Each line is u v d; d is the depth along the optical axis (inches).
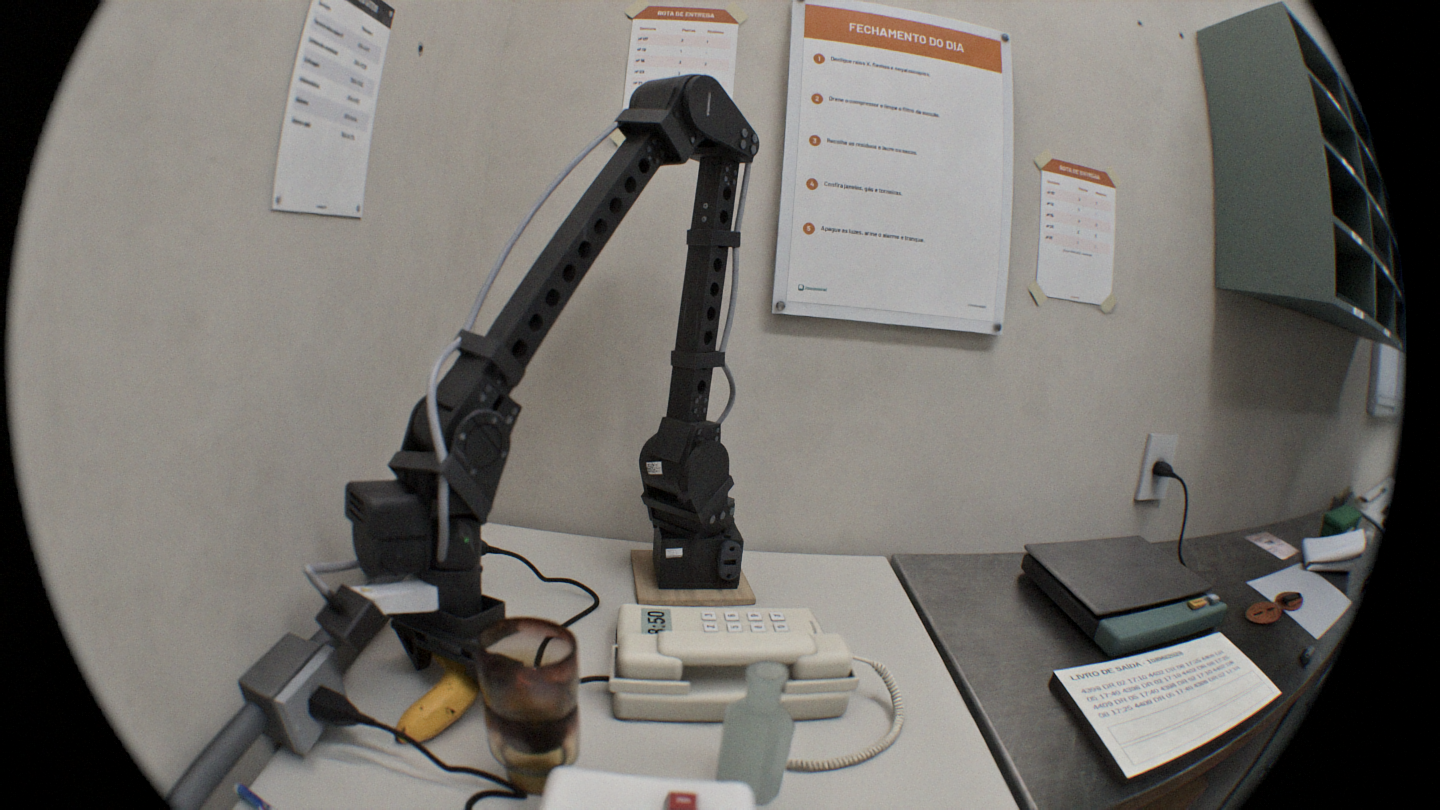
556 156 34.16
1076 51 32.48
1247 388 34.99
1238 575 28.23
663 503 29.63
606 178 23.77
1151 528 36.44
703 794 12.93
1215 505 36.21
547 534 35.48
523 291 21.83
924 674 23.47
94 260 8.00
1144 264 34.15
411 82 23.29
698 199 28.76
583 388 35.78
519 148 34.12
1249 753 16.59
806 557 35.35
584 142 34.04
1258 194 27.58
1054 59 32.64
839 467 36.10
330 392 20.29
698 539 29.63
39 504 5.21
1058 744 17.43
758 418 35.81
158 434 10.98
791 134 33.08
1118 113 32.91
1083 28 32.21
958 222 33.45
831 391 35.55
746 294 34.96
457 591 19.38
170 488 11.35
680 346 29.14
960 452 35.88
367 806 12.73
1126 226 33.88
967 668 23.67
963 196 33.26
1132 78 32.51
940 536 36.57
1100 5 31.87
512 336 20.81
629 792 12.77
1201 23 31.35
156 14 7.63
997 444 35.79
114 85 7.05
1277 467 35.77
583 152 23.86
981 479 36.08
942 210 33.39
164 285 11.02
